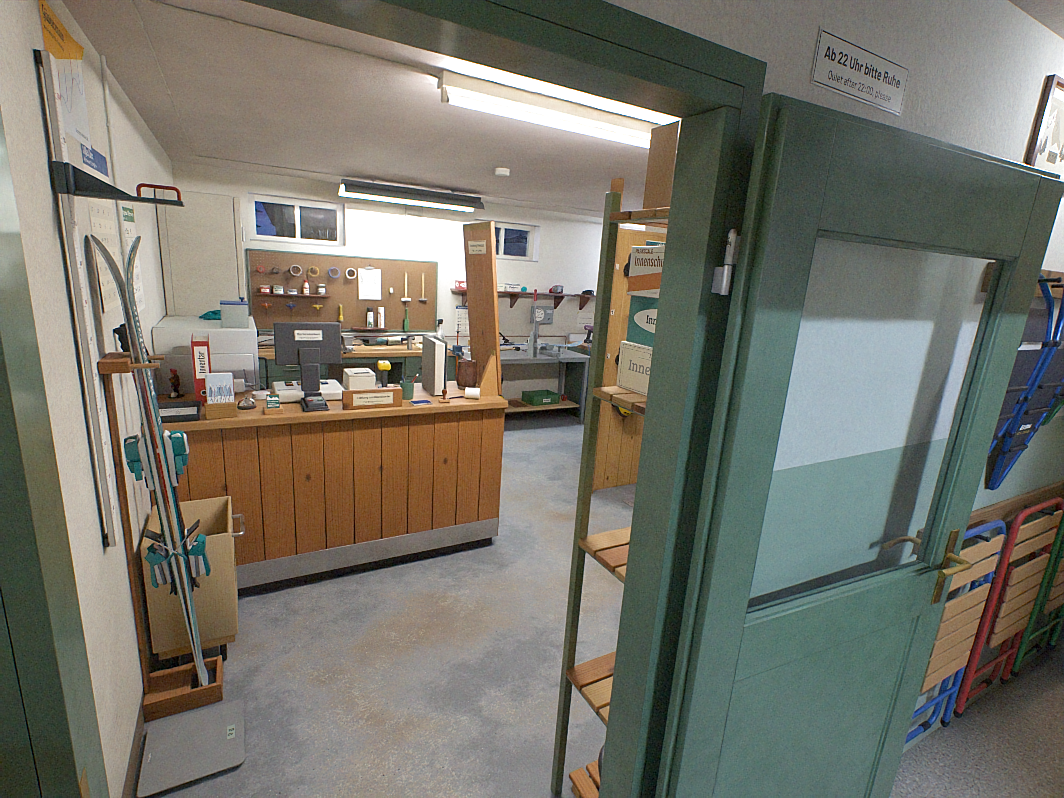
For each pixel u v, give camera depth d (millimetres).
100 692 1423
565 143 2764
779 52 894
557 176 3743
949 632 1699
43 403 605
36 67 1254
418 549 3040
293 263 4798
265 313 4786
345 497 2762
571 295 6063
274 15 1501
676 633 1140
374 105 2315
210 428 2349
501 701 2131
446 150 3135
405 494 2923
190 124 2917
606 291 1371
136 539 2000
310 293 4926
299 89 2162
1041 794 1888
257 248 4660
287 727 1948
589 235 6265
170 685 2000
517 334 6117
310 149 3384
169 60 1926
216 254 3331
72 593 659
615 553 1465
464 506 3126
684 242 961
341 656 2312
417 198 4578
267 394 2506
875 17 986
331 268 4928
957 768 1969
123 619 1723
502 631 2541
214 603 2119
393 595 2757
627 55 756
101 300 1718
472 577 2964
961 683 2016
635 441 4354
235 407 2413
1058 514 1994
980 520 1786
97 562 1477
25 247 1113
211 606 2117
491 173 3804
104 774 739
